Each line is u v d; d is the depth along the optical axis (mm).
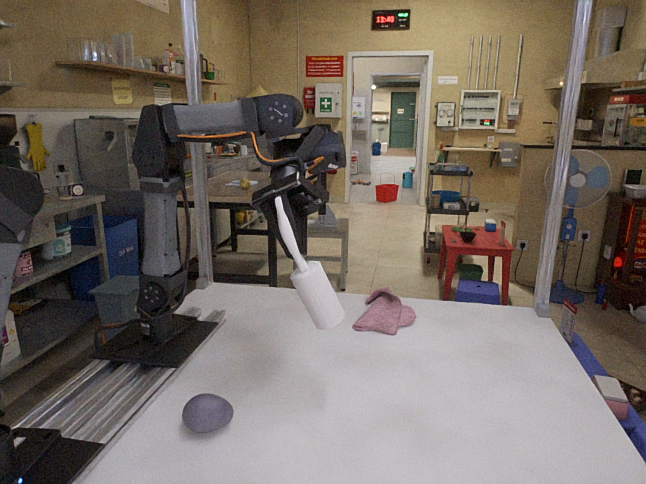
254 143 761
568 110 1049
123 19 3714
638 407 2058
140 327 1001
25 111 2807
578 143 4896
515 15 5855
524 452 692
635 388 2216
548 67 5939
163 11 4285
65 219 3188
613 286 3286
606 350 2668
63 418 714
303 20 6335
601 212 3480
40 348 2266
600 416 775
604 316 3116
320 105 6443
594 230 3522
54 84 3038
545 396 829
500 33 5938
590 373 1590
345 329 1078
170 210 871
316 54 6420
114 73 3640
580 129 5413
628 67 4387
